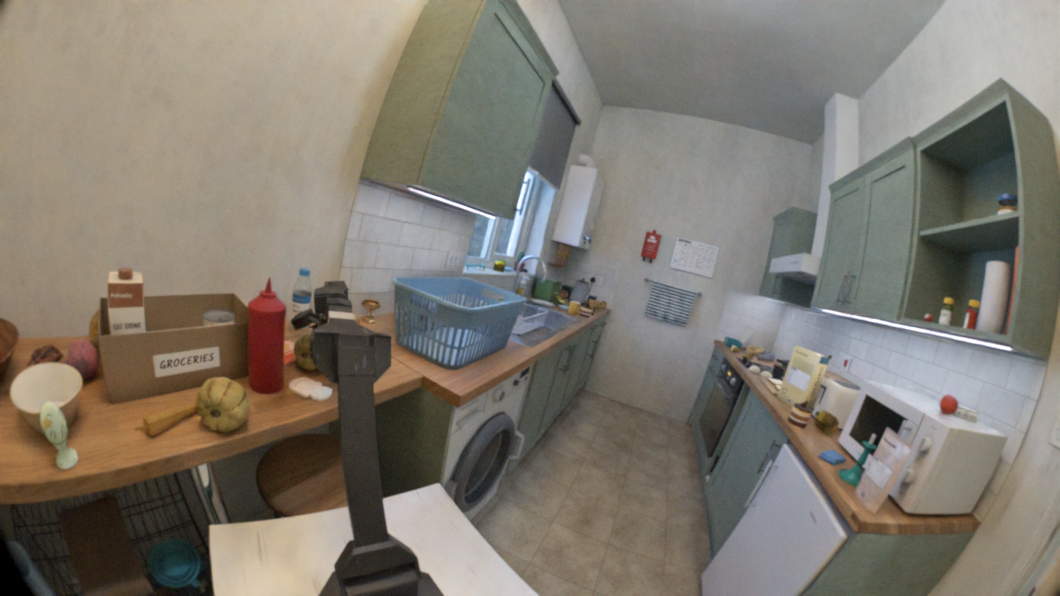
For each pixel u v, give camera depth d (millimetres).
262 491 417
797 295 1962
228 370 421
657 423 2607
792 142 2382
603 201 3084
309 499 465
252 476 657
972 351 449
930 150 605
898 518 325
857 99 1432
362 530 239
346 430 270
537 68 1170
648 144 2926
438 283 1153
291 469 518
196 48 334
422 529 432
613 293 3013
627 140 3005
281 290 748
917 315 663
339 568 203
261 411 401
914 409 454
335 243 903
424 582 319
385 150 875
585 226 2694
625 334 2964
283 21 498
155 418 216
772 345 2431
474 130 958
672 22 1604
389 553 242
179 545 225
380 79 860
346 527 370
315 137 730
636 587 906
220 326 401
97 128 185
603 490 1584
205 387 292
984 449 229
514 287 2057
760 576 583
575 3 1676
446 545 413
